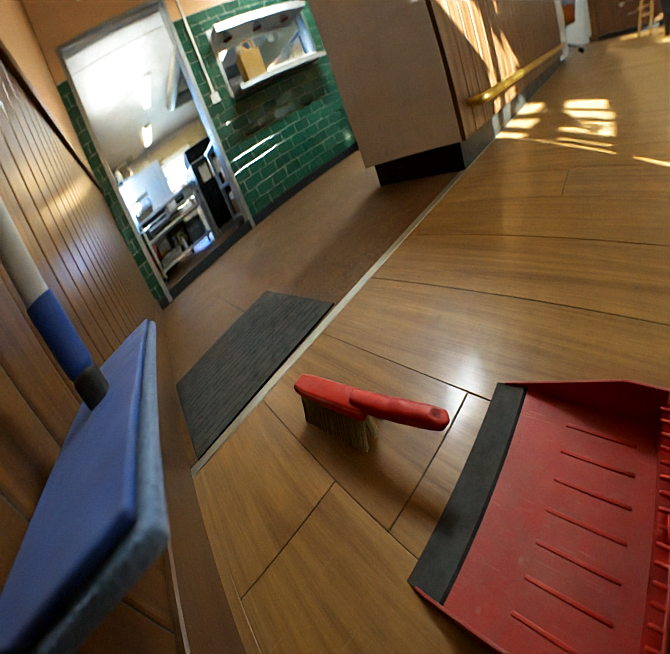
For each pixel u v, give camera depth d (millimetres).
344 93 1262
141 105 4552
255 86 2560
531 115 1264
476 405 354
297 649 238
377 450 385
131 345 291
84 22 1472
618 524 171
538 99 1504
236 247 2438
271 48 5674
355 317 658
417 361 468
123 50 2841
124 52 2892
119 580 71
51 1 1267
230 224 4489
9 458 125
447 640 194
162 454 428
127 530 78
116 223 1965
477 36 975
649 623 99
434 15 779
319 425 463
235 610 293
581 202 528
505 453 283
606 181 530
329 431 453
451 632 197
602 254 395
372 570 273
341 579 279
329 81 3094
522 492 246
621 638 122
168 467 420
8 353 169
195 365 928
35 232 328
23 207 309
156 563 241
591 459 222
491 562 219
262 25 2528
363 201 1383
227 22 2140
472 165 1051
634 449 199
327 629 244
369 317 631
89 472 111
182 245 4529
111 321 589
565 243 469
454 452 326
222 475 488
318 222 1509
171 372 1028
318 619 255
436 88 931
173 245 5276
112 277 850
